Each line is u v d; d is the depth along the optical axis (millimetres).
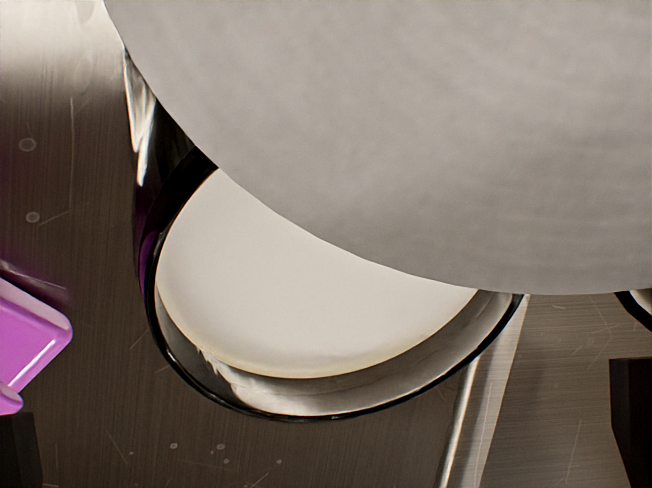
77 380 488
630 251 191
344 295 376
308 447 528
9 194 444
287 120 168
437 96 171
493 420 538
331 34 164
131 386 495
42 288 465
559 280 191
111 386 493
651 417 211
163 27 159
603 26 171
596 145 180
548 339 522
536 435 548
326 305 376
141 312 479
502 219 183
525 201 182
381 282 376
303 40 163
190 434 512
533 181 181
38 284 464
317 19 162
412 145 174
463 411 530
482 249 185
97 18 419
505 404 535
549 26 169
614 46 173
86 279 467
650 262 192
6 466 214
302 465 532
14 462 217
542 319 517
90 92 431
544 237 186
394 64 168
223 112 166
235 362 379
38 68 423
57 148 439
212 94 164
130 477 517
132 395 497
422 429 535
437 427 536
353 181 175
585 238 188
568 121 177
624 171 183
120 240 462
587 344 528
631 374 217
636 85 176
